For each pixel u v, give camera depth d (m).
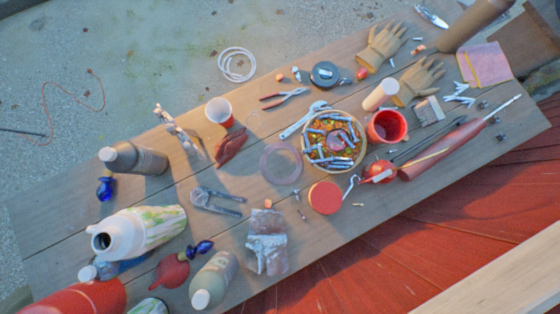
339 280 0.600
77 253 0.628
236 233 0.638
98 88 1.658
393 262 0.554
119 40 1.730
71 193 0.658
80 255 0.627
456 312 0.318
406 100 0.684
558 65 1.698
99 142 1.585
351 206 0.652
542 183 0.556
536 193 0.529
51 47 1.718
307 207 0.651
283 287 0.731
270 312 0.609
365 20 1.765
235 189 0.660
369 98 0.654
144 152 0.551
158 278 0.558
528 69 1.470
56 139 1.588
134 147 0.521
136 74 1.679
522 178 0.628
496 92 0.717
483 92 0.719
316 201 0.606
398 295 0.439
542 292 0.285
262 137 0.689
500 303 0.298
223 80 1.671
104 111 1.626
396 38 0.719
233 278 0.573
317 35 1.741
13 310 1.056
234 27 1.752
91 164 0.673
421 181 0.666
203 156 0.617
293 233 0.638
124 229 0.417
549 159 0.645
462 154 0.680
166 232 0.519
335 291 0.549
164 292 0.610
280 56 1.708
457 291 0.350
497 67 0.724
